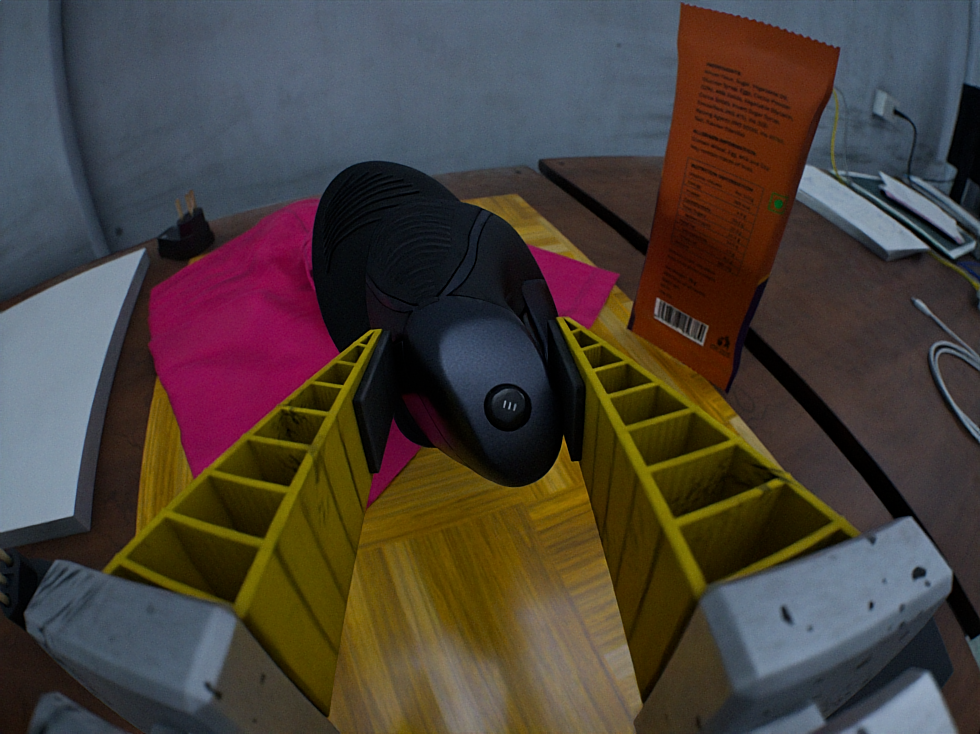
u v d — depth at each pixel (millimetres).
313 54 400
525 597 162
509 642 148
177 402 222
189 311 287
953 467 193
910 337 305
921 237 545
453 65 469
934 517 169
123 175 381
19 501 141
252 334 269
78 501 156
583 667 140
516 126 552
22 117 233
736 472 55
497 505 194
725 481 57
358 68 432
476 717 125
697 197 190
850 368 268
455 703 129
